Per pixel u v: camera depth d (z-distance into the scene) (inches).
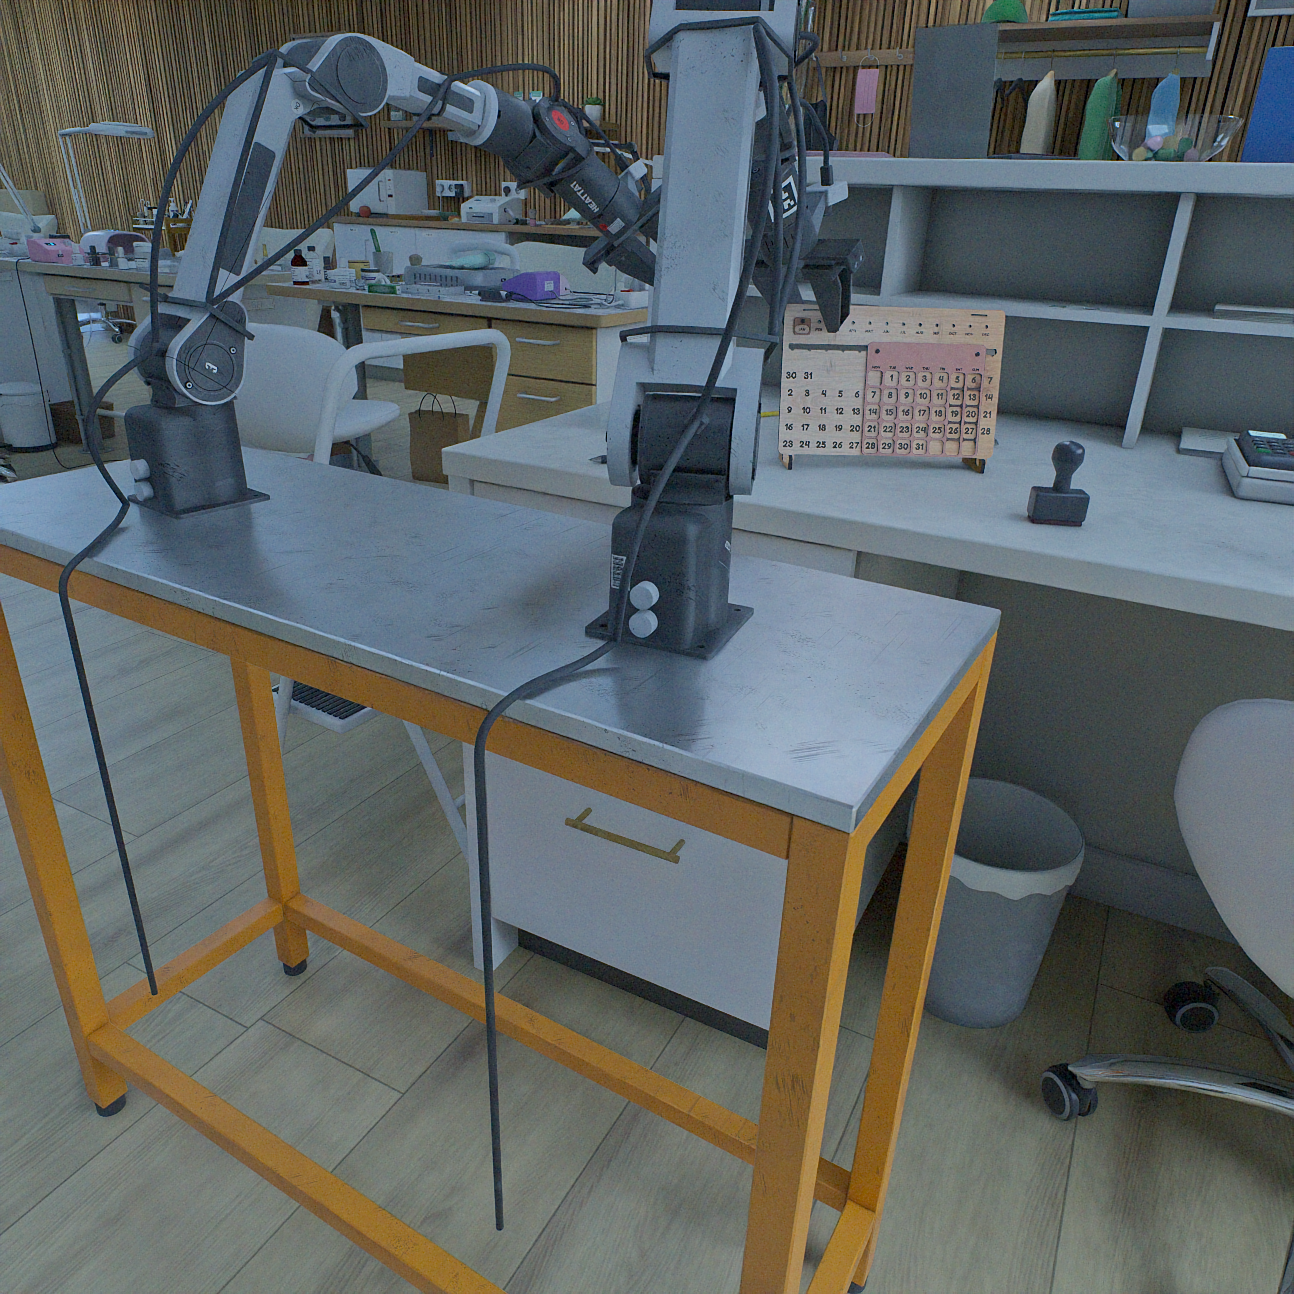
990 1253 41.32
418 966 48.20
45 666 88.51
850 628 26.34
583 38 197.11
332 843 65.84
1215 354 49.96
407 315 109.94
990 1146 46.09
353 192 32.49
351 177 218.75
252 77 31.91
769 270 39.03
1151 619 55.90
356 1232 36.01
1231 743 32.30
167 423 32.38
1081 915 61.68
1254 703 31.78
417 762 75.66
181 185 261.00
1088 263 51.18
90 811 68.25
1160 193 46.22
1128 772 59.62
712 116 22.94
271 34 231.07
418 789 72.21
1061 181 44.78
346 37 32.39
